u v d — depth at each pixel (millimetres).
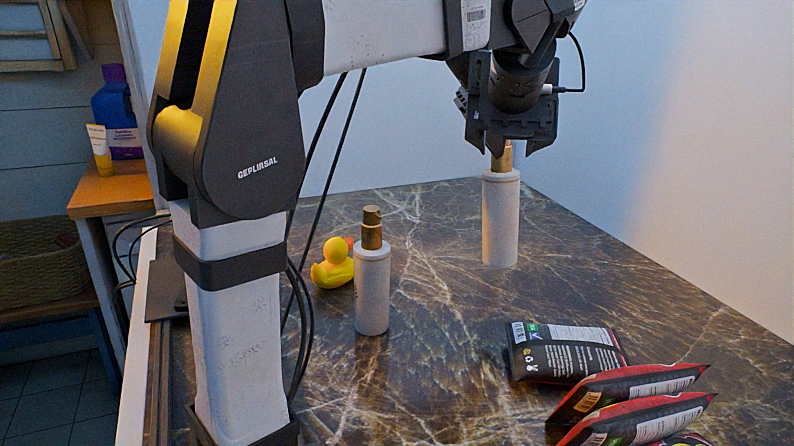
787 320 789
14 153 1677
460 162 1397
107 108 1400
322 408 646
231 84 251
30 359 1984
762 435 624
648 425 513
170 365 698
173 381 681
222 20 248
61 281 1595
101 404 1797
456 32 360
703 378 714
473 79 576
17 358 1963
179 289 834
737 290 860
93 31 1612
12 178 1706
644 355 756
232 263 305
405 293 889
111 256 1424
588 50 1099
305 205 1219
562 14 415
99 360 2000
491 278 941
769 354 765
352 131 1237
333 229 1107
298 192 468
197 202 273
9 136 1651
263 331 349
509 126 551
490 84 516
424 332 791
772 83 758
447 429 621
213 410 358
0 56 1540
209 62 255
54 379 1900
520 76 446
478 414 644
